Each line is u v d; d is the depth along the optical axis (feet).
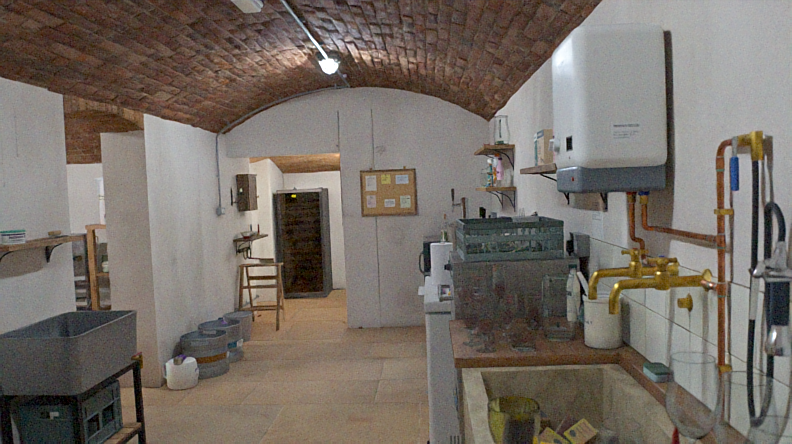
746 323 3.870
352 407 12.843
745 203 3.870
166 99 14.381
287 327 20.740
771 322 3.250
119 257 14.524
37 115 10.270
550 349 6.313
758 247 3.729
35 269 10.078
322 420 12.168
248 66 14.667
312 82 18.268
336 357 16.770
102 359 9.496
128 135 14.347
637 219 5.958
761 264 3.235
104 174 14.435
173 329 15.533
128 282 14.544
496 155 14.912
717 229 4.076
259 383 14.739
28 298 9.861
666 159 5.163
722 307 4.078
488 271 7.846
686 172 4.765
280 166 27.181
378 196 19.932
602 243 7.163
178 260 16.033
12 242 9.039
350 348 17.669
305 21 11.820
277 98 19.118
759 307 3.705
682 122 4.800
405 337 18.716
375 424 11.854
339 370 15.548
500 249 8.305
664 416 4.642
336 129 19.952
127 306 14.579
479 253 8.337
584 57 4.950
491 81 13.848
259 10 10.175
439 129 19.751
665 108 4.962
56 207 10.742
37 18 8.505
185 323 16.318
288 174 28.142
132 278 14.533
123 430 10.337
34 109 10.191
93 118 13.360
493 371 6.020
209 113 17.206
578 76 4.982
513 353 6.230
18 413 9.459
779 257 3.206
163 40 11.216
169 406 13.271
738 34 3.854
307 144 20.036
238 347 16.836
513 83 12.866
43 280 10.283
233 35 12.146
